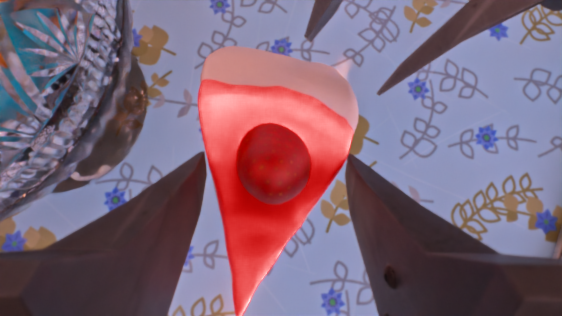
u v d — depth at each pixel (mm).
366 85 395
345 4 411
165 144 380
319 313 353
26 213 365
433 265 70
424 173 379
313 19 132
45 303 52
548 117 392
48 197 368
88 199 368
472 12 115
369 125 387
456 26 118
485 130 388
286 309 353
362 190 107
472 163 381
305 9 410
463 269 61
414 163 380
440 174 379
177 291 354
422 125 388
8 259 51
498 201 375
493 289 54
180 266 106
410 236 79
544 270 52
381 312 99
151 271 86
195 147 380
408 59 125
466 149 384
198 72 394
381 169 379
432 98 393
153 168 375
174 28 403
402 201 93
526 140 387
